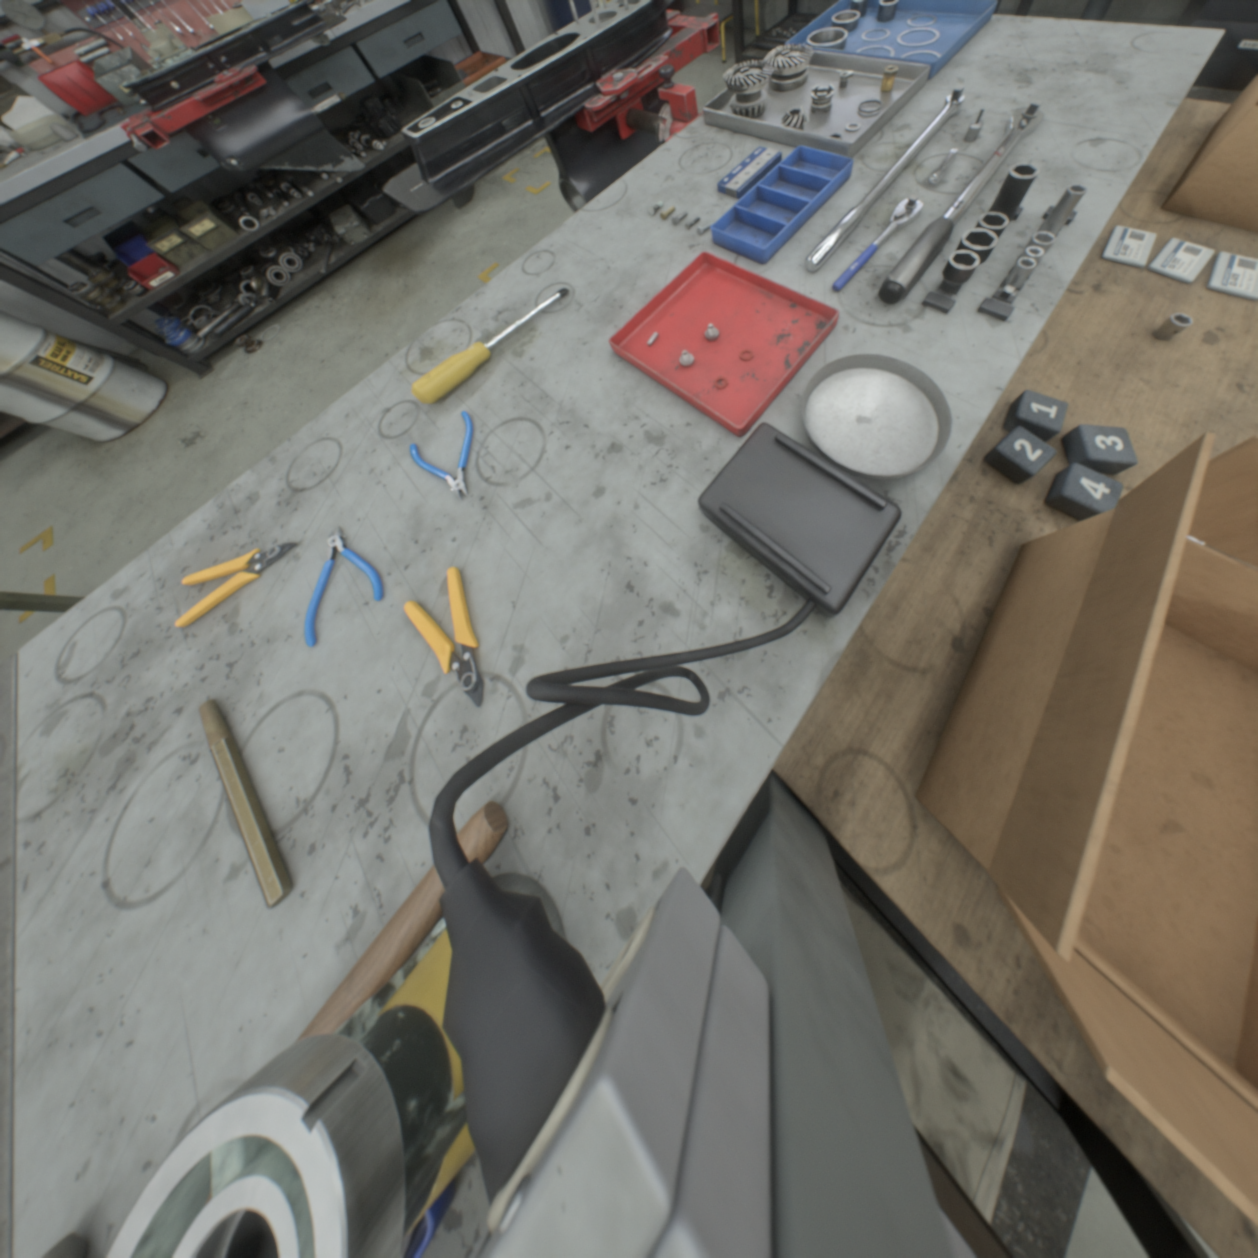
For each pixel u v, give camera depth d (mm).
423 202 754
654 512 427
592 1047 101
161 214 2087
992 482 476
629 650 366
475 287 2142
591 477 460
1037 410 475
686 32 979
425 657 394
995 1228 584
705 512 382
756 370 491
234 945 312
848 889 771
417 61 2537
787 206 624
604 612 386
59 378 1803
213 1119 154
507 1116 94
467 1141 198
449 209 2600
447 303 2115
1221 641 354
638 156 1066
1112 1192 527
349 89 2042
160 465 1879
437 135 754
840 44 847
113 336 2324
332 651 412
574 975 111
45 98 1837
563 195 1079
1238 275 545
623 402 505
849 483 353
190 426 1980
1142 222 627
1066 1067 280
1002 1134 610
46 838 372
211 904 327
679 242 642
